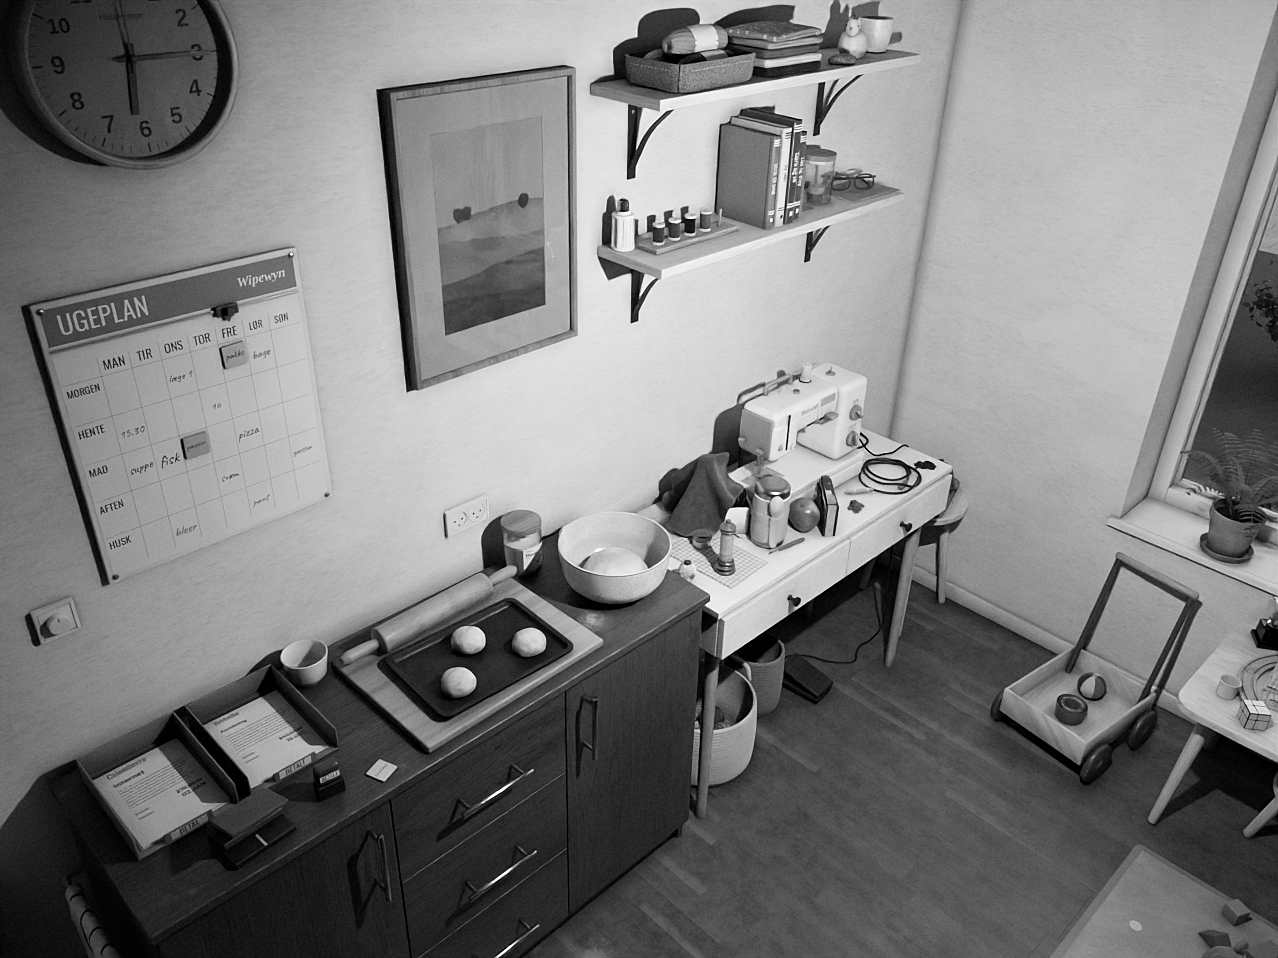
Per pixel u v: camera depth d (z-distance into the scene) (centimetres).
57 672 179.3
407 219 191.3
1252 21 248.3
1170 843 280.2
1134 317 291.2
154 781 184.0
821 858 272.5
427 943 211.7
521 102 200.1
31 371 158.1
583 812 234.8
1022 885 267.2
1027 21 284.7
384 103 181.2
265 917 176.2
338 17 170.7
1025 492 334.7
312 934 186.2
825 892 263.6
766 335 289.5
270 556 201.0
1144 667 326.0
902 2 275.8
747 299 277.1
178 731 194.1
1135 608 321.3
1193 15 256.4
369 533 216.1
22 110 144.6
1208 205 268.3
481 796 205.9
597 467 259.6
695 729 280.1
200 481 183.2
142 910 162.7
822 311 304.8
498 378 225.1
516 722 204.8
